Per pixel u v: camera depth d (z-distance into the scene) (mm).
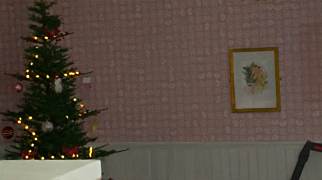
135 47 6068
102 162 6222
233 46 5841
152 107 6066
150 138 6091
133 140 6134
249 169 5877
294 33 5702
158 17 5994
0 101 6431
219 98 5904
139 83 6082
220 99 5903
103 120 6195
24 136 5474
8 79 6410
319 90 5683
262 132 5829
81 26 6186
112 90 6152
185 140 6009
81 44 6198
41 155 5363
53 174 1685
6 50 6395
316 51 5667
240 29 5816
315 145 5448
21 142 5520
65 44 6238
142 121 6099
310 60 5684
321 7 5632
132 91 6104
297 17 5687
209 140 5953
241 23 5810
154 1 5993
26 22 6322
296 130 5754
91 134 6234
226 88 5883
